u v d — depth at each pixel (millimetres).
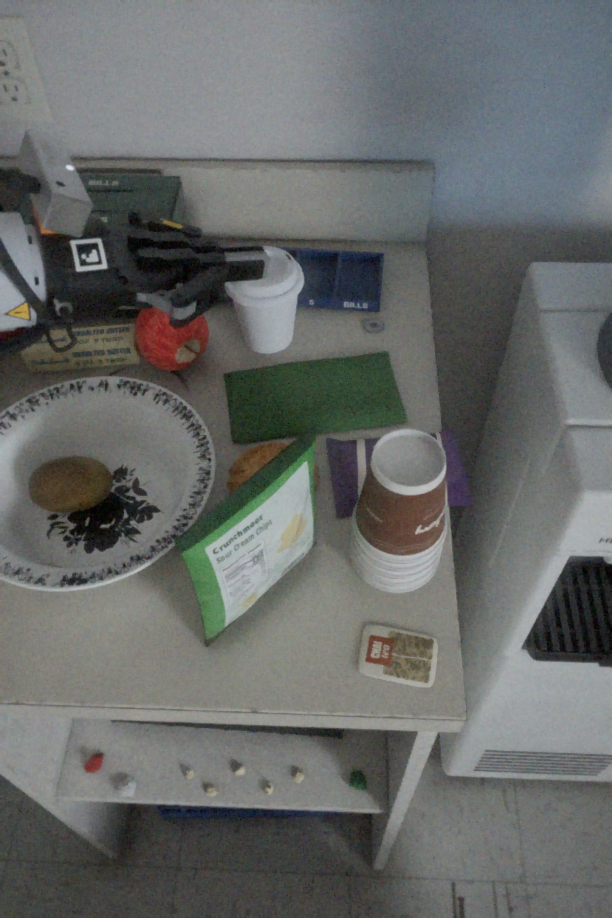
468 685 1143
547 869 1316
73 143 888
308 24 772
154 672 615
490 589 1001
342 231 941
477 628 1083
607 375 727
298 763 1029
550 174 895
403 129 858
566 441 690
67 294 506
